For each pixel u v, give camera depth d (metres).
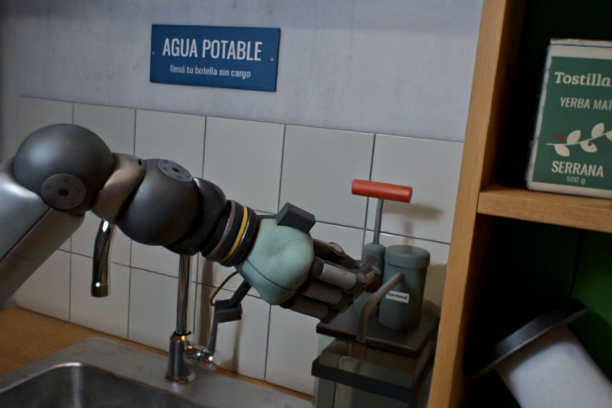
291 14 0.889
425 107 0.823
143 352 1.045
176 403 0.912
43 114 1.114
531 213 0.556
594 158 0.596
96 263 0.742
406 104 0.833
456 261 0.592
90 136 0.444
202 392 0.925
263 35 0.906
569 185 0.607
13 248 0.433
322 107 0.887
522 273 0.782
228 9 0.932
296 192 0.912
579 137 0.597
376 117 0.854
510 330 0.798
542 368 0.652
